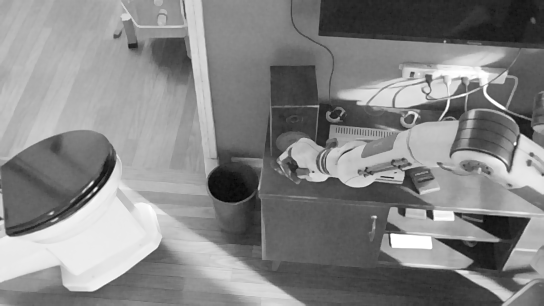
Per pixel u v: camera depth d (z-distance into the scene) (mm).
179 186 2856
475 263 2438
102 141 2240
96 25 3524
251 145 2645
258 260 2629
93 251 2447
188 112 3131
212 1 2096
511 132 1110
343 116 2320
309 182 2154
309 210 2179
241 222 2626
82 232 2372
